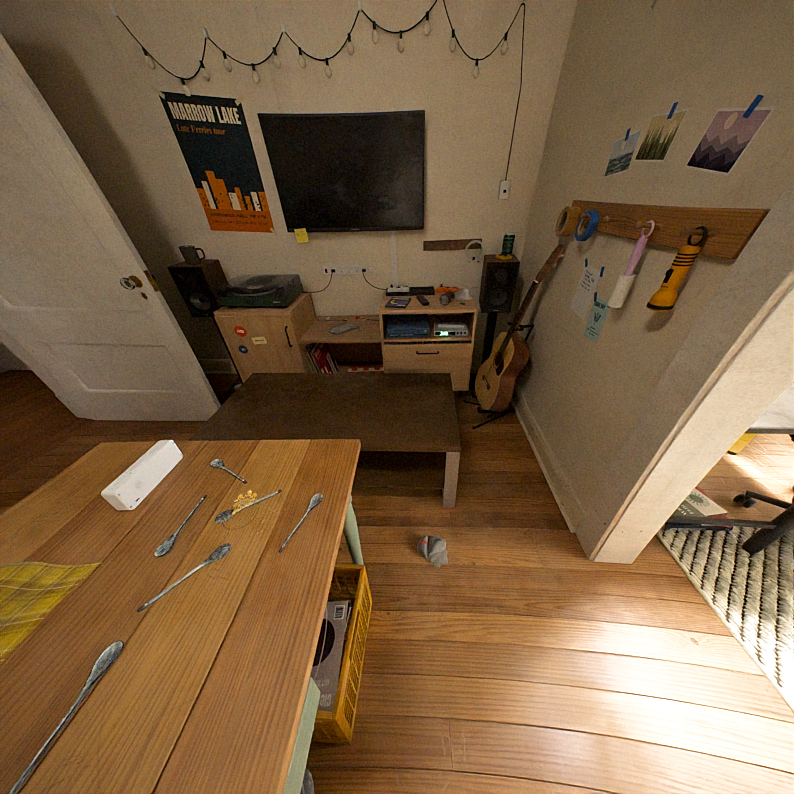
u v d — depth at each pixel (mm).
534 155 1790
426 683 995
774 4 731
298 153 1740
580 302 1343
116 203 2004
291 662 472
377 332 2055
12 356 2683
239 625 513
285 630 503
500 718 939
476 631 1095
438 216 1963
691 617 1141
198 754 415
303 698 455
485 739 910
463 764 879
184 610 537
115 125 1800
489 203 1919
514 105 1680
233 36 1591
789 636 1116
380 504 1521
